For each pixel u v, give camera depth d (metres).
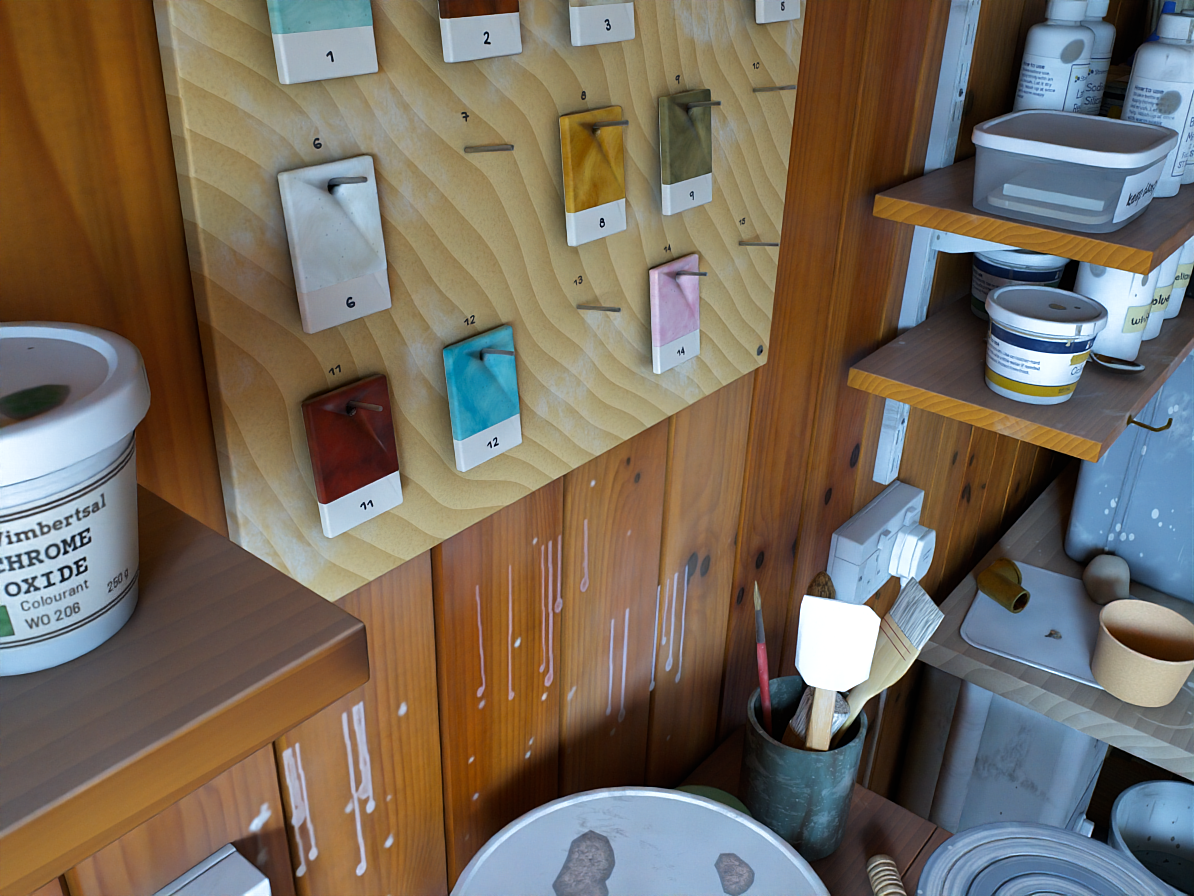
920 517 1.288
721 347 0.752
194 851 0.526
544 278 0.578
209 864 0.530
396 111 0.464
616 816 0.678
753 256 0.747
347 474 0.491
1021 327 0.840
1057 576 1.437
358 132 0.452
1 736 0.217
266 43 0.405
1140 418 1.338
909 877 0.873
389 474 0.511
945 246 0.986
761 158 0.714
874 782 1.518
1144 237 0.775
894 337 1.039
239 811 0.542
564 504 0.690
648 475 0.755
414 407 0.531
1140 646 1.278
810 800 0.848
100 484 0.225
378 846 0.644
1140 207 0.813
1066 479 1.686
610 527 0.738
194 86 0.388
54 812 0.202
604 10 0.526
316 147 0.437
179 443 0.447
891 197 0.853
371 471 0.502
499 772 0.725
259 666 0.240
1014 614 1.358
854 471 1.067
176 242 0.417
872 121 0.855
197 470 0.458
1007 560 1.390
